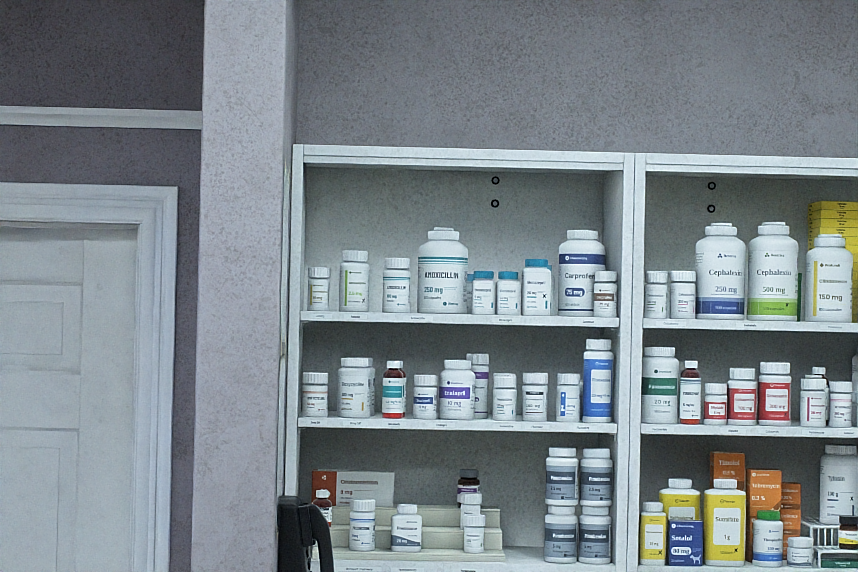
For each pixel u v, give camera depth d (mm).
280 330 3250
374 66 3959
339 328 3939
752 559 3753
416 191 3949
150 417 4061
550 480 3683
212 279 3207
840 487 3759
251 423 3205
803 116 3990
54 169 4071
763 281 3705
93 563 4150
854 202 3827
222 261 3208
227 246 3209
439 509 3815
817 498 3968
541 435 3950
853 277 3824
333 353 3937
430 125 3961
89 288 4162
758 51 3989
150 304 4064
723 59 3986
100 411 4156
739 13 3989
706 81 3984
